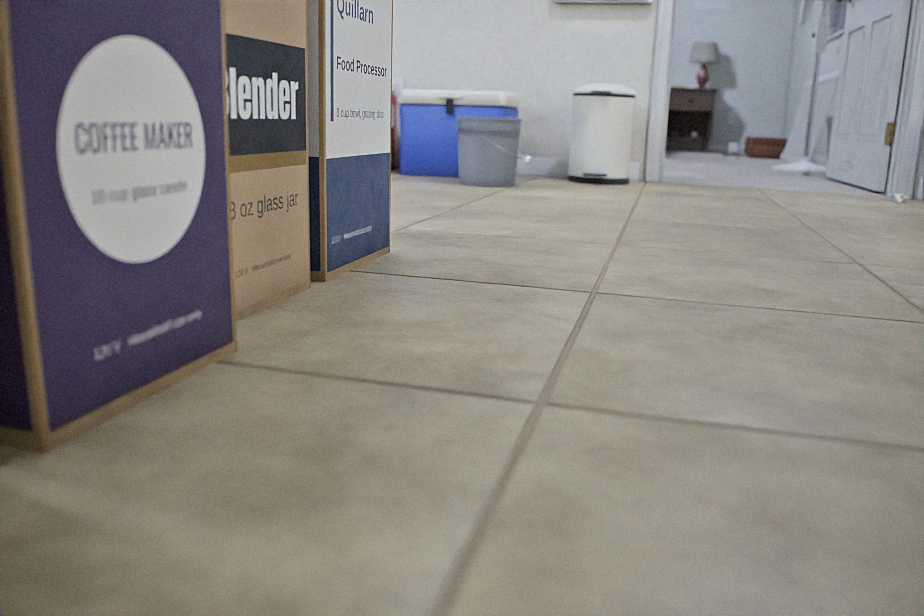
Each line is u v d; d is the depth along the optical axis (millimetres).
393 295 1006
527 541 428
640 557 414
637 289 1092
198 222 665
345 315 898
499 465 522
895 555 419
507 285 1089
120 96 552
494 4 3181
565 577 394
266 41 858
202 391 640
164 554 401
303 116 964
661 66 3048
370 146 1188
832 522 455
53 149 495
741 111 7310
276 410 605
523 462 528
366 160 1178
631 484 499
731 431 591
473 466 519
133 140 571
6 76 452
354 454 531
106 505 448
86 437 540
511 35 3193
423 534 432
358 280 1090
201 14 636
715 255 1406
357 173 1149
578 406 637
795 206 2392
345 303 955
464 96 2910
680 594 382
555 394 661
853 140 3452
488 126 2592
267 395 636
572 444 560
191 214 654
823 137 5313
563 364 749
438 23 3263
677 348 809
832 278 1226
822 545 429
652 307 987
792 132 6036
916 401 668
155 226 608
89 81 520
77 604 355
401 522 444
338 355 749
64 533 416
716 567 406
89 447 524
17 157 467
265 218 898
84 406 548
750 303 1029
